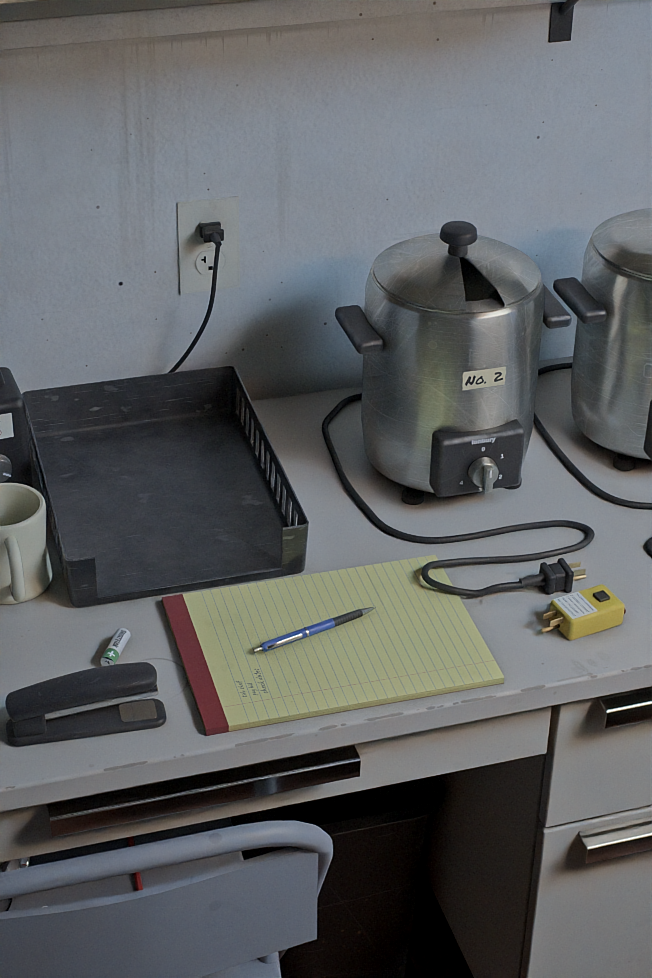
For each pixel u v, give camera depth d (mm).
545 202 2128
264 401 2143
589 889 1926
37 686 1617
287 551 1825
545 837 1857
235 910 1523
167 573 1841
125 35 1858
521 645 1756
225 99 1935
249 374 2138
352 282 2110
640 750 1826
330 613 1782
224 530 1907
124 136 1924
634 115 2098
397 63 1971
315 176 2018
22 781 1582
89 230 1973
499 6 1965
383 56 1962
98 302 2025
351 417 2115
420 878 2489
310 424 2100
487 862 2050
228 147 1967
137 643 1749
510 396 1892
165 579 1832
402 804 2244
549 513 1951
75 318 2028
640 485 2000
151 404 2081
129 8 1847
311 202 2035
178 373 2070
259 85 1937
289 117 1969
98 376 2078
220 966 1554
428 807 2100
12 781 1582
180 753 1617
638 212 1992
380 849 2125
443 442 1878
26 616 1783
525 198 2117
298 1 1893
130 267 2013
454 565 1855
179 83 1909
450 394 1867
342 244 2078
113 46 1864
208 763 1629
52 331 2028
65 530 1903
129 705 1657
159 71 1895
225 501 1954
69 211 1953
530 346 1881
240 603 1793
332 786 1725
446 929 2410
